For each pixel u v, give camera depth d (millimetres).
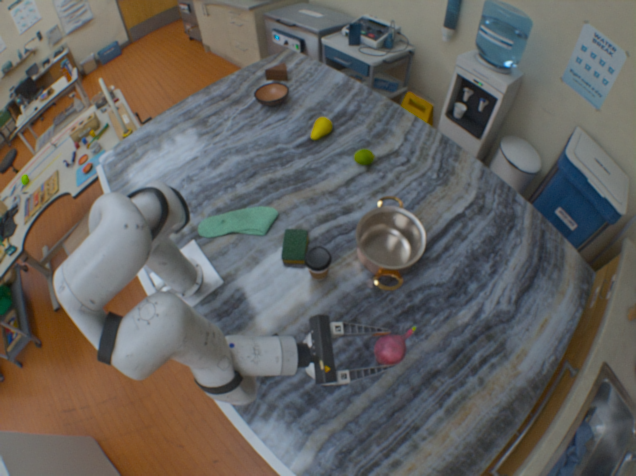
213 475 1196
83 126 1352
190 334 361
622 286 738
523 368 681
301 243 860
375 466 588
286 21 1853
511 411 623
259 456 1274
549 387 819
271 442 626
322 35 1757
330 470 587
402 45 1696
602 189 938
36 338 1498
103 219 317
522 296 789
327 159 1053
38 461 596
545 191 1309
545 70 1168
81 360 1469
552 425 569
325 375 482
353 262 864
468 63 1250
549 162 1524
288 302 811
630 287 730
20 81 2491
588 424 594
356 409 668
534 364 681
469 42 1463
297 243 860
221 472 1211
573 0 713
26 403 1204
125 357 307
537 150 1558
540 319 747
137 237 321
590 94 1000
